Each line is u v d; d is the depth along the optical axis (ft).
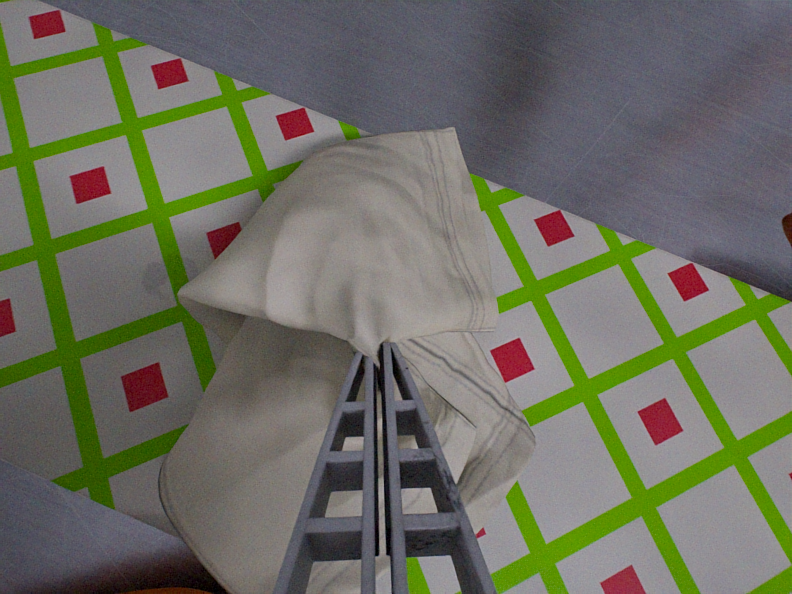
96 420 0.491
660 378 0.558
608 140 0.669
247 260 0.421
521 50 0.706
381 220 0.440
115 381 0.504
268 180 0.592
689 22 0.754
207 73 0.633
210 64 0.650
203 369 0.516
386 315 0.400
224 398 0.437
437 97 0.666
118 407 0.496
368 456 0.285
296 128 0.619
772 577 0.501
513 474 0.503
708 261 0.623
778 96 0.722
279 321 0.429
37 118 0.591
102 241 0.550
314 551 0.259
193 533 0.421
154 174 0.581
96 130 0.593
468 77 0.682
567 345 0.560
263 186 0.589
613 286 0.589
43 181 0.566
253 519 0.436
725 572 0.498
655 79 0.711
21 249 0.539
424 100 0.663
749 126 0.699
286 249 0.410
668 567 0.495
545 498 0.506
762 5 0.780
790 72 0.740
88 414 0.492
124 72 0.623
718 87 0.717
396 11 0.708
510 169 0.640
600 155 0.660
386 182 0.483
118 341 0.517
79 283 0.533
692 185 0.658
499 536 0.490
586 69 0.706
